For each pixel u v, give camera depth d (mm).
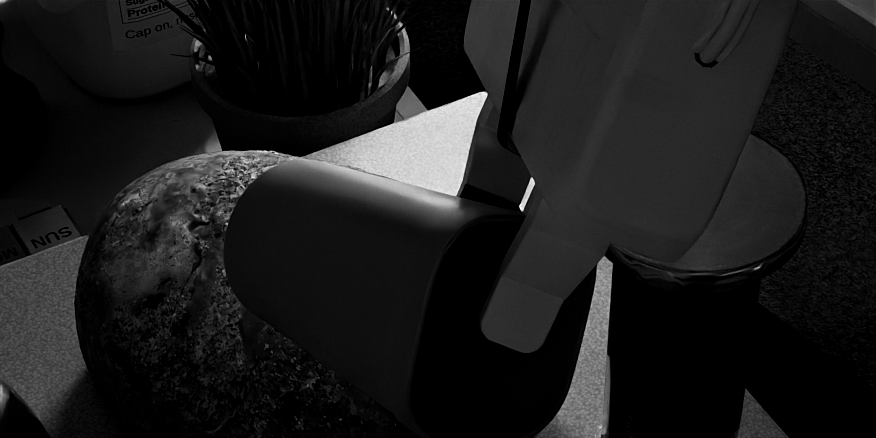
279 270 559
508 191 595
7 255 995
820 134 2319
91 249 804
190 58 1017
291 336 565
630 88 444
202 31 1004
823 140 2311
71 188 1070
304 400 751
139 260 786
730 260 622
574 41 491
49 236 1004
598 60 462
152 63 1101
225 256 582
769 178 649
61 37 1107
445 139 941
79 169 1080
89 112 1115
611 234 456
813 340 2086
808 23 978
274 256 562
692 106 447
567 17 508
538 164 480
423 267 510
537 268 506
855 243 2188
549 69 505
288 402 751
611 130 446
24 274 882
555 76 496
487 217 515
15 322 861
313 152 1002
